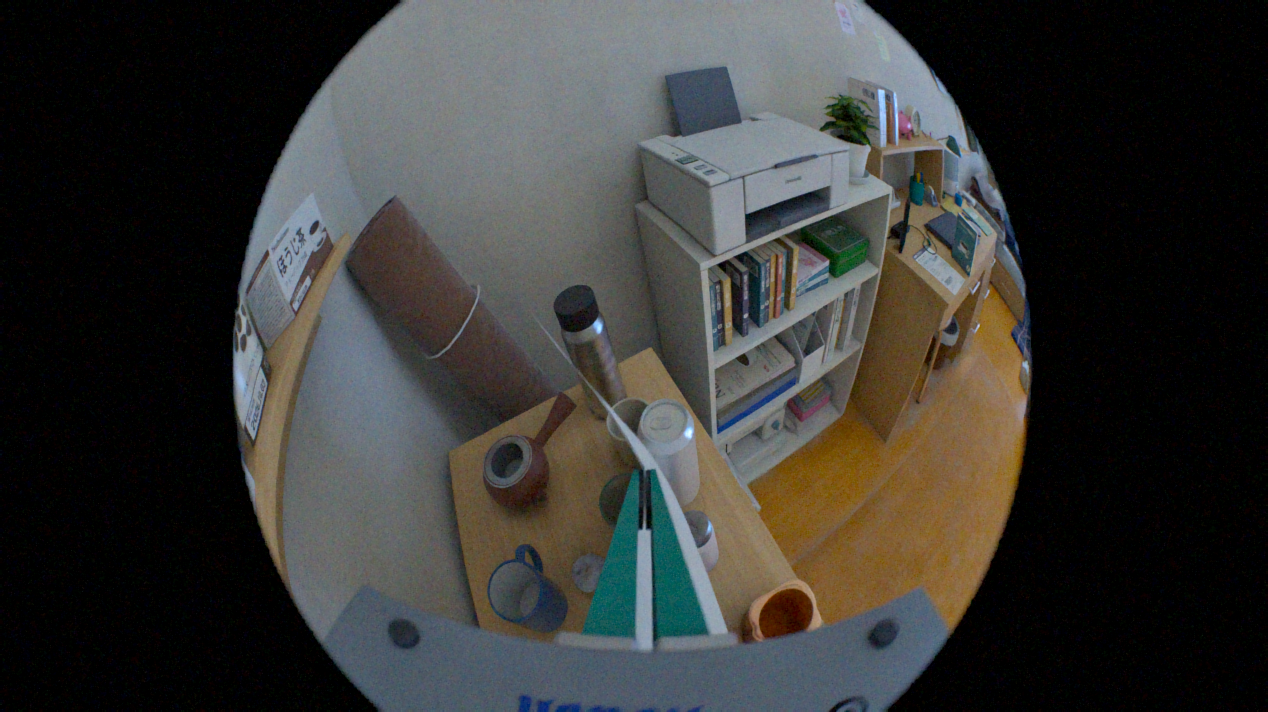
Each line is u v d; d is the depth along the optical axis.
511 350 0.750
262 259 0.160
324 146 0.399
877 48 0.772
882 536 1.093
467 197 0.722
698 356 0.898
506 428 0.678
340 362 0.410
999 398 1.170
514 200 0.776
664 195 0.767
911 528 1.059
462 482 0.619
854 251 0.929
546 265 0.906
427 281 0.564
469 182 0.705
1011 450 0.940
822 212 0.729
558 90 0.663
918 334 0.976
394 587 0.331
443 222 0.728
